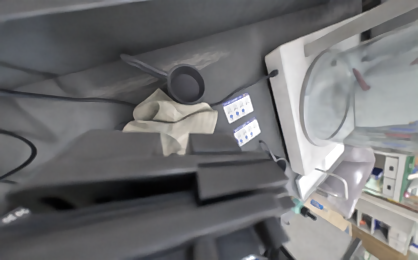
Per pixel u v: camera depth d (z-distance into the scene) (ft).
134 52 0.569
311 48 0.795
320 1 1.032
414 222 6.973
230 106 0.868
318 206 6.766
